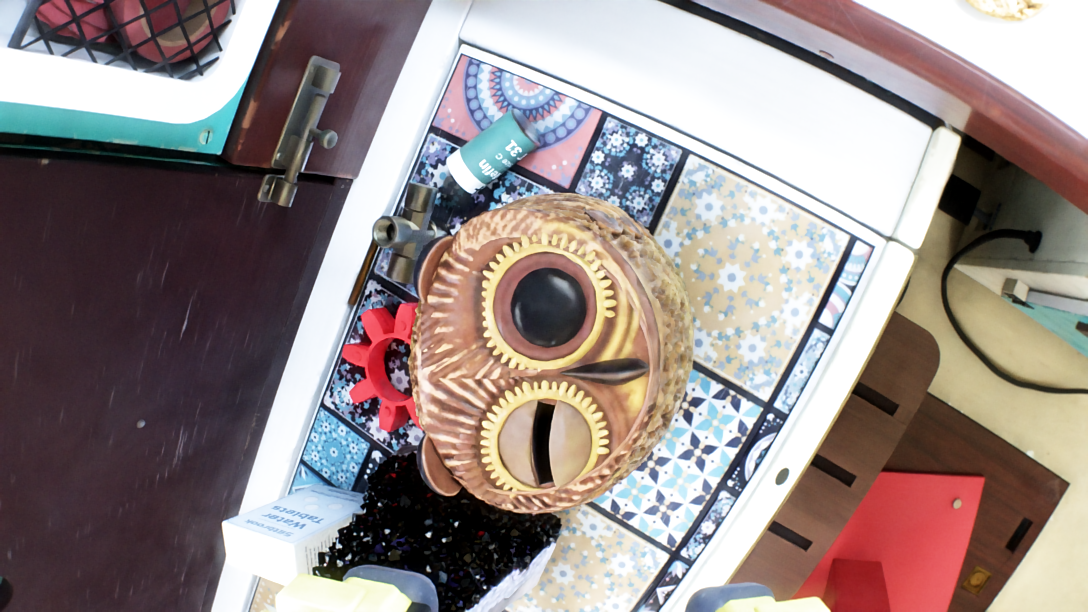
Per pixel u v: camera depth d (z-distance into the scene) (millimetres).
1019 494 861
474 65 394
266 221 377
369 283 434
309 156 381
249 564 371
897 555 966
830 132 304
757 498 315
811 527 573
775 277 322
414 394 252
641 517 359
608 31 355
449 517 321
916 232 274
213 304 370
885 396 540
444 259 247
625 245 259
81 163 253
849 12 236
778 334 322
